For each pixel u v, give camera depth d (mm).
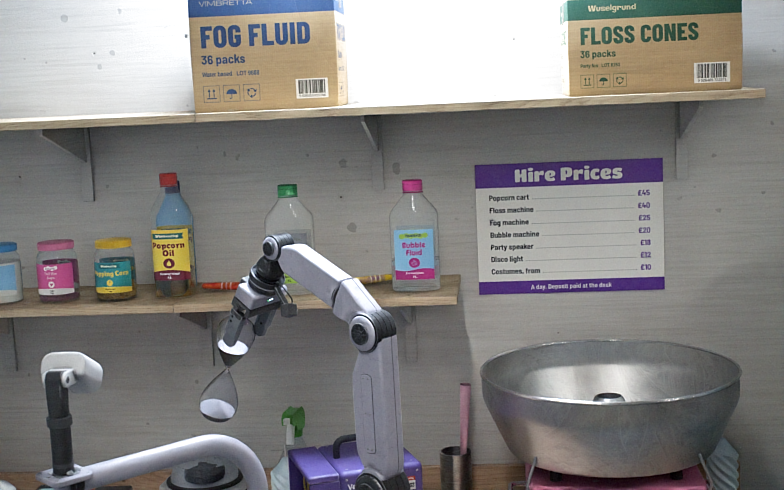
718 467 2621
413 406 2806
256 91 2468
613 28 2379
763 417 2738
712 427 2242
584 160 2691
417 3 2678
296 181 2757
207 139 2761
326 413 2826
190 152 2769
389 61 2701
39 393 2881
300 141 2743
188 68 2742
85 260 2826
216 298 2589
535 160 2703
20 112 2790
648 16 2371
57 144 2599
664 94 2364
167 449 1729
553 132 2691
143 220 2800
